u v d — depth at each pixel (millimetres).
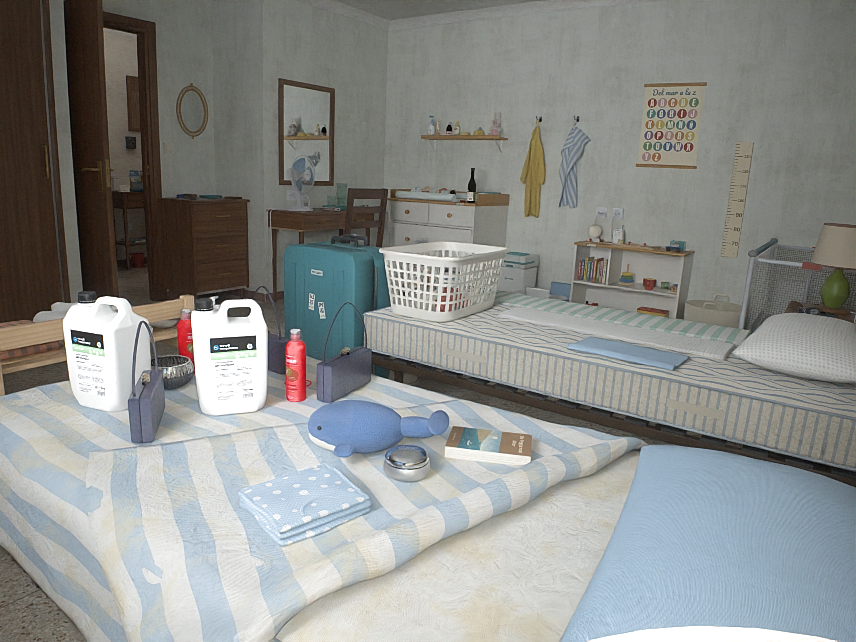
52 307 2054
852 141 3681
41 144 3370
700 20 4059
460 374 2379
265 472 1165
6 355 1679
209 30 4729
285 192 4893
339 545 932
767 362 1857
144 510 1006
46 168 3386
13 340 1591
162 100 4519
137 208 6107
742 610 618
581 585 874
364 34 5307
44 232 3473
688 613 624
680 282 4145
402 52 5503
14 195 3302
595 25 4476
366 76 5425
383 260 2748
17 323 1872
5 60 3134
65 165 3461
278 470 1175
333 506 992
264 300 4914
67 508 1050
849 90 3640
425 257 2354
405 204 5084
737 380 1885
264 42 4457
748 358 1884
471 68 5133
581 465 1164
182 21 4526
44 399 1461
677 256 4421
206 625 779
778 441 1735
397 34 5499
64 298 3633
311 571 814
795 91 3813
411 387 1665
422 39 5358
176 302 1992
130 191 6109
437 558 927
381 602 822
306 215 4574
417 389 1649
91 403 1418
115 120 6060
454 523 938
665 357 2056
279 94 4639
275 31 4519
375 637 757
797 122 3840
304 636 760
